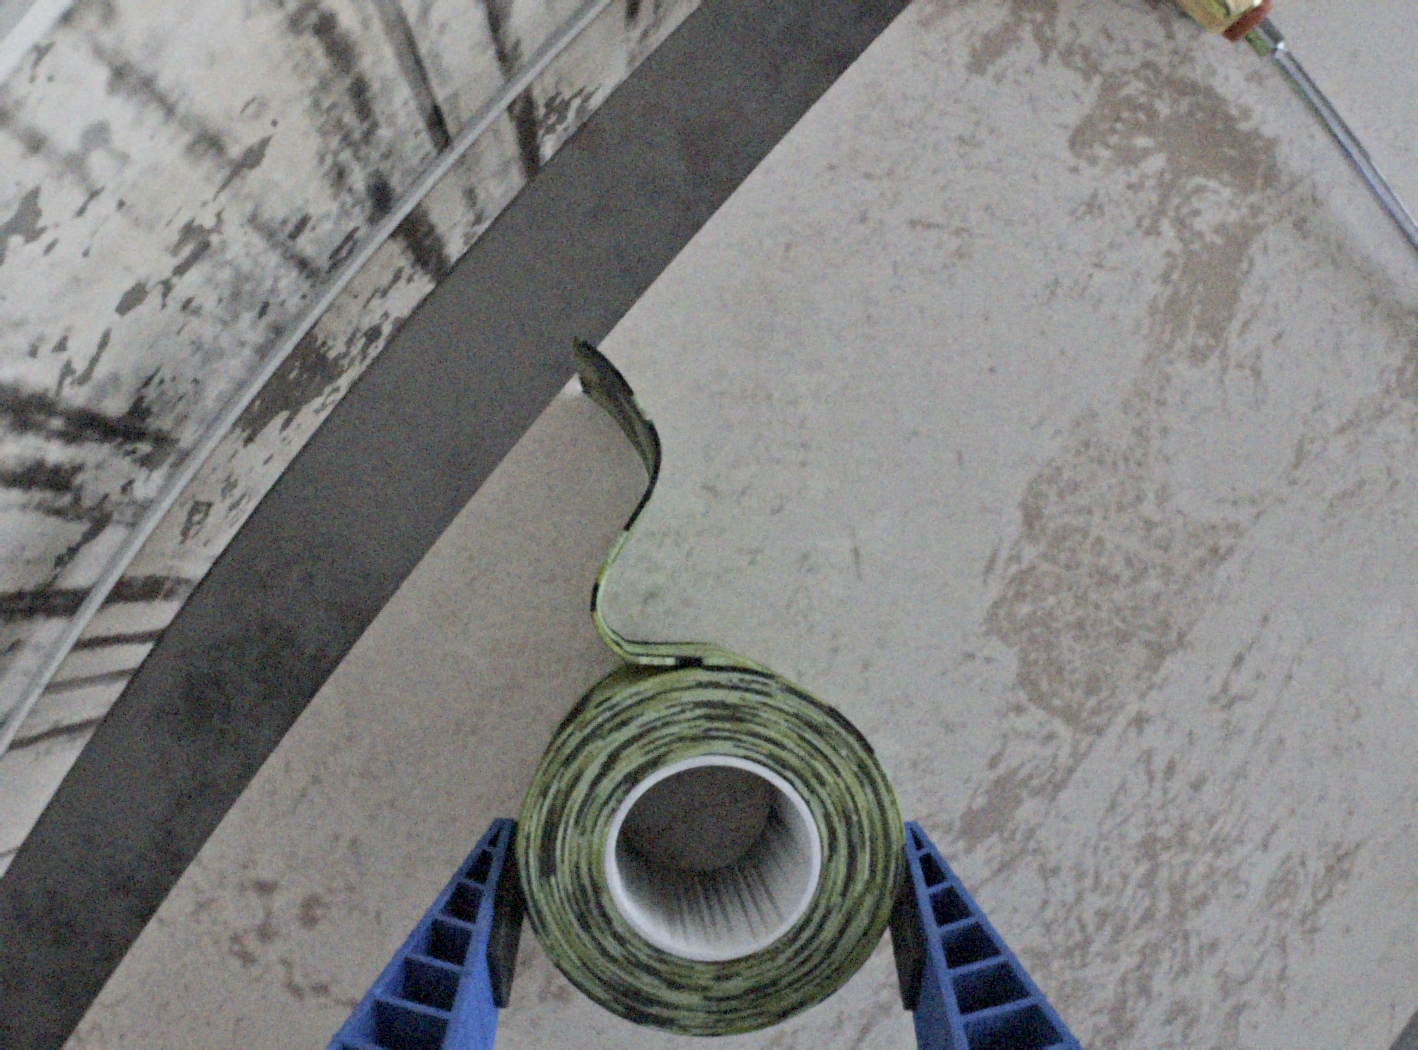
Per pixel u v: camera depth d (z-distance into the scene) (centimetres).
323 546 21.1
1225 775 22.4
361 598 21.2
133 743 20.7
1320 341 22.9
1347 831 22.6
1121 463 22.4
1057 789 22.1
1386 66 23.4
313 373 26.7
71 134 12.2
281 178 18.3
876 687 21.8
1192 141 22.8
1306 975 22.5
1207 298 22.7
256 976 20.7
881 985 21.7
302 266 21.8
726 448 21.7
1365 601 22.8
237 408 23.9
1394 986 22.7
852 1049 21.6
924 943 16.0
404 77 19.5
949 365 22.1
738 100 22.0
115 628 25.8
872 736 21.8
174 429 21.6
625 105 21.8
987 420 22.2
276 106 16.4
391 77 19.0
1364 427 22.9
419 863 21.0
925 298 22.2
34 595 20.2
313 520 21.1
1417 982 22.8
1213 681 22.4
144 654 29.1
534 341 21.6
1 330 13.7
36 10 10.0
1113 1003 22.1
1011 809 22.0
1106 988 22.1
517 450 21.4
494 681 21.3
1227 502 22.6
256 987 20.7
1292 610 22.6
